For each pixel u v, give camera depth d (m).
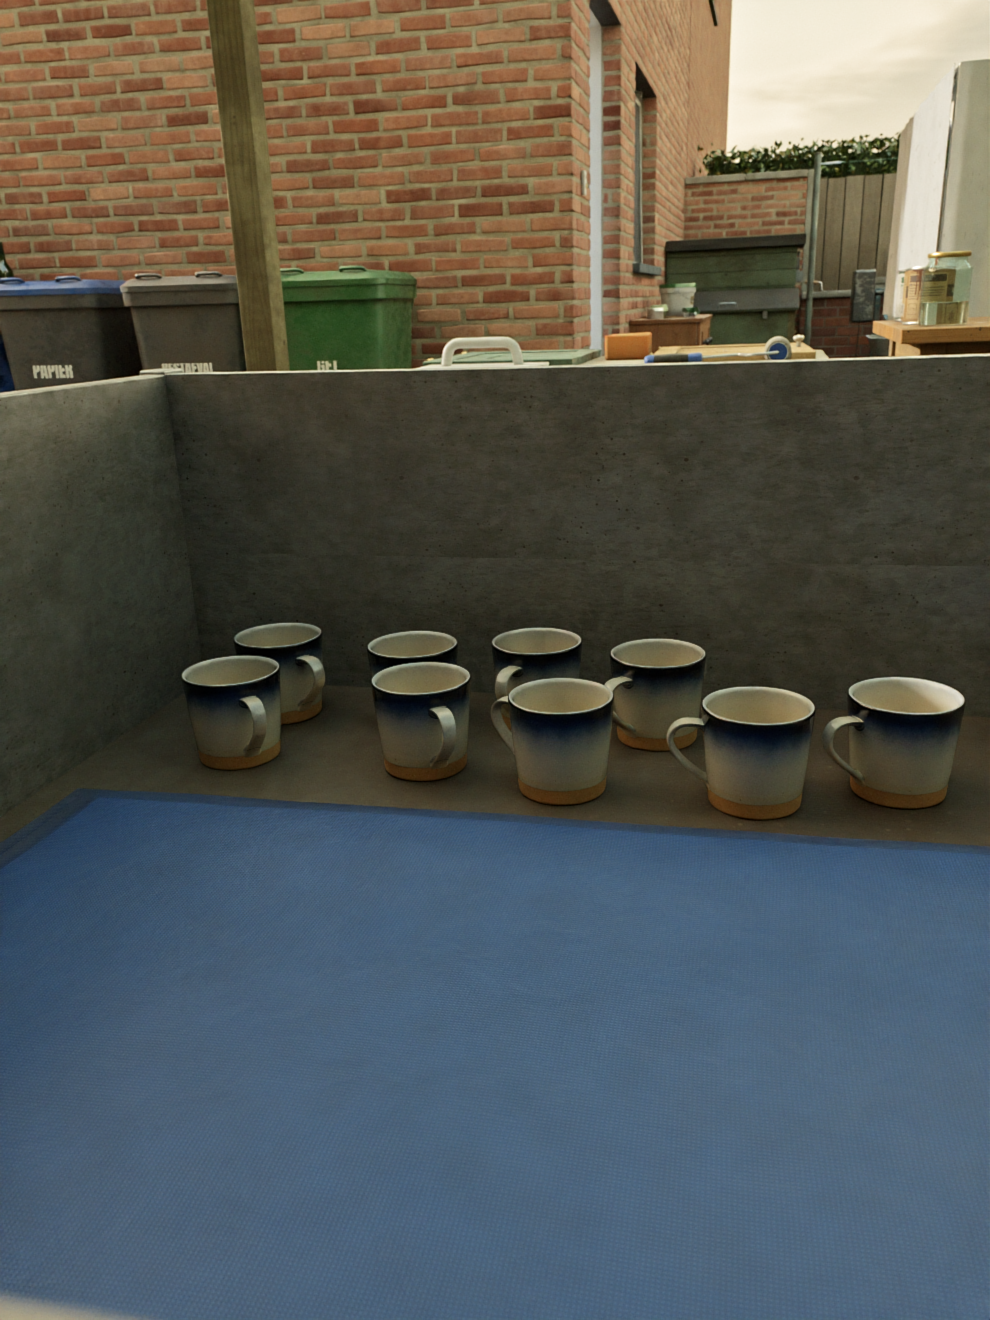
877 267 9.227
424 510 1.143
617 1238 0.489
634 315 6.383
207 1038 0.632
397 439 1.126
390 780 0.980
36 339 4.339
